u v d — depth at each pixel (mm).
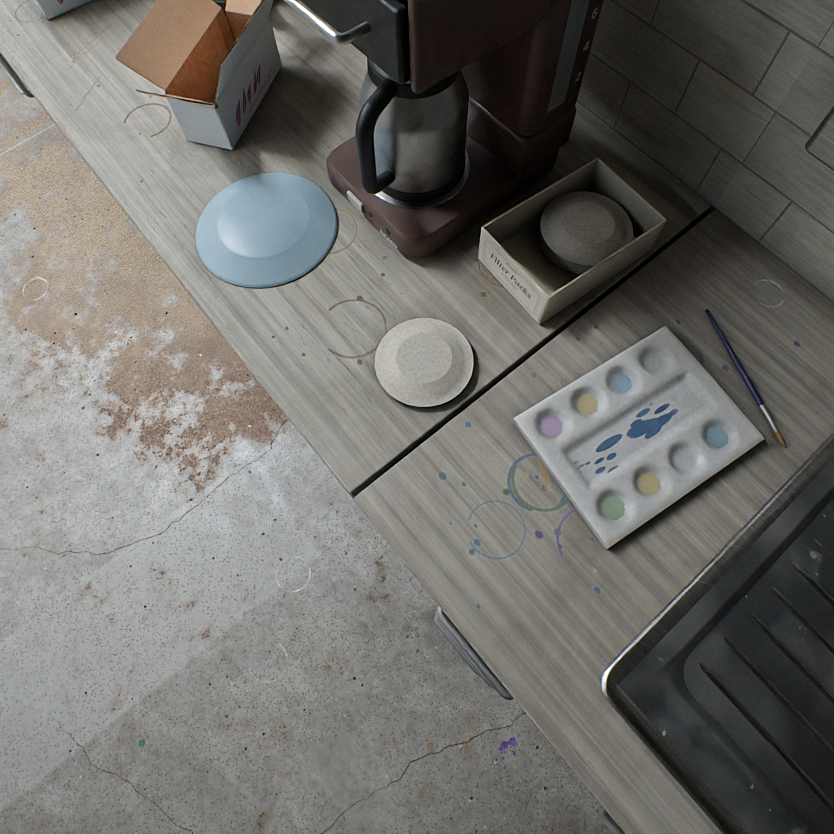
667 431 627
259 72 800
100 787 1288
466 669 1378
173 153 793
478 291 704
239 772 1300
